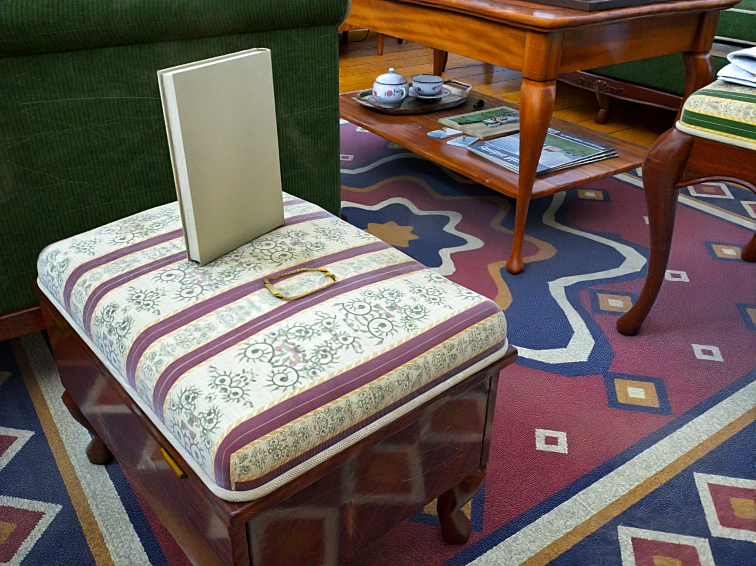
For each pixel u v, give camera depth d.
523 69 1.258
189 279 0.699
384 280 0.713
